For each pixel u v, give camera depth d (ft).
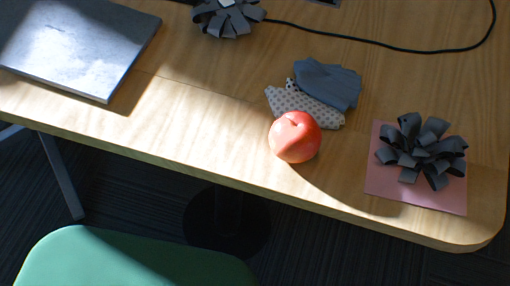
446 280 5.500
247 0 3.648
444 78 3.614
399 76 3.604
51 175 5.866
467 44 3.789
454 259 5.625
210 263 3.876
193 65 3.553
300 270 5.454
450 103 3.504
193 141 3.234
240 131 3.294
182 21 3.757
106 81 3.364
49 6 3.668
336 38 3.758
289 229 5.686
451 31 3.849
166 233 5.581
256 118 3.353
